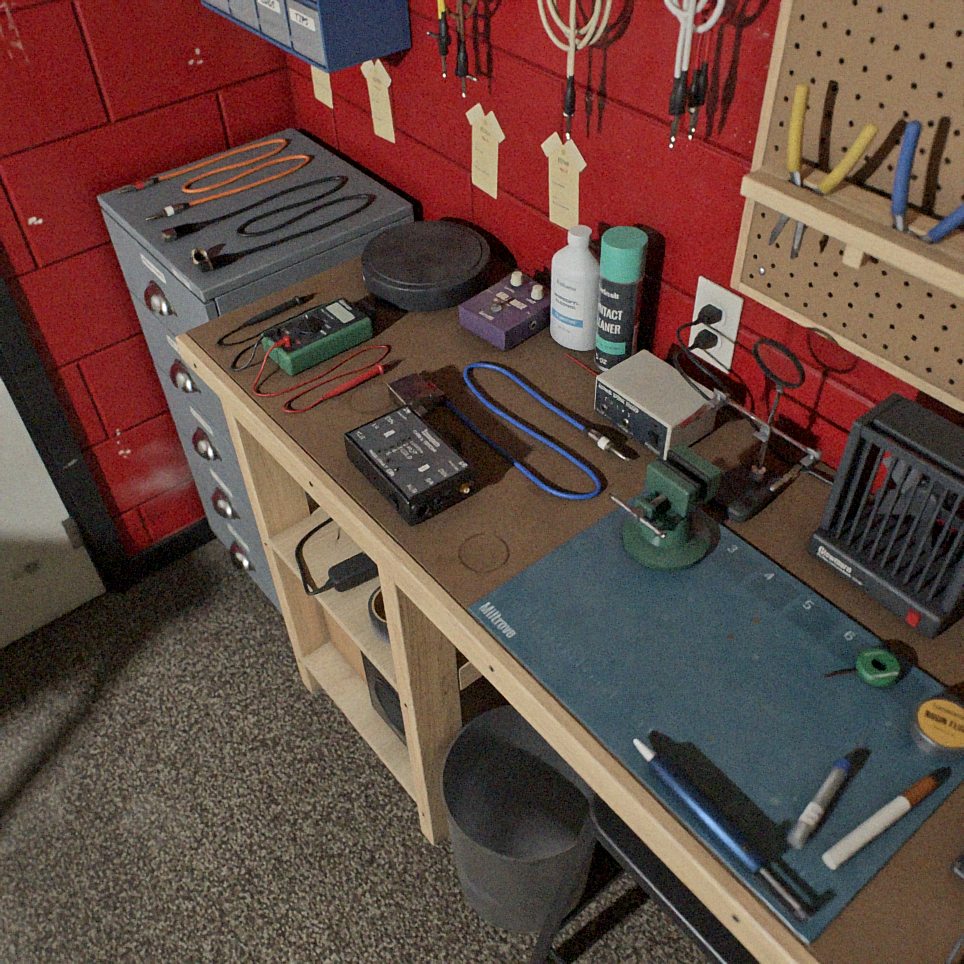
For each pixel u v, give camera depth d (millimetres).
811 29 886
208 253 1513
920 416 938
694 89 980
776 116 960
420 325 1394
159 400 2008
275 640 2105
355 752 1906
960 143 826
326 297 1452
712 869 819
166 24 1604
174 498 2181
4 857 1773
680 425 1078
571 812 1747
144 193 1660
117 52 1578
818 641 978
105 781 1877
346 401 1276
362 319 1346
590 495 1132
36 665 2076
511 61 1279
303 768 1884
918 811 847
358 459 1155
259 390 1298
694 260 1183
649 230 1221
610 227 1278
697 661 965
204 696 2008
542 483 1147
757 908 795
